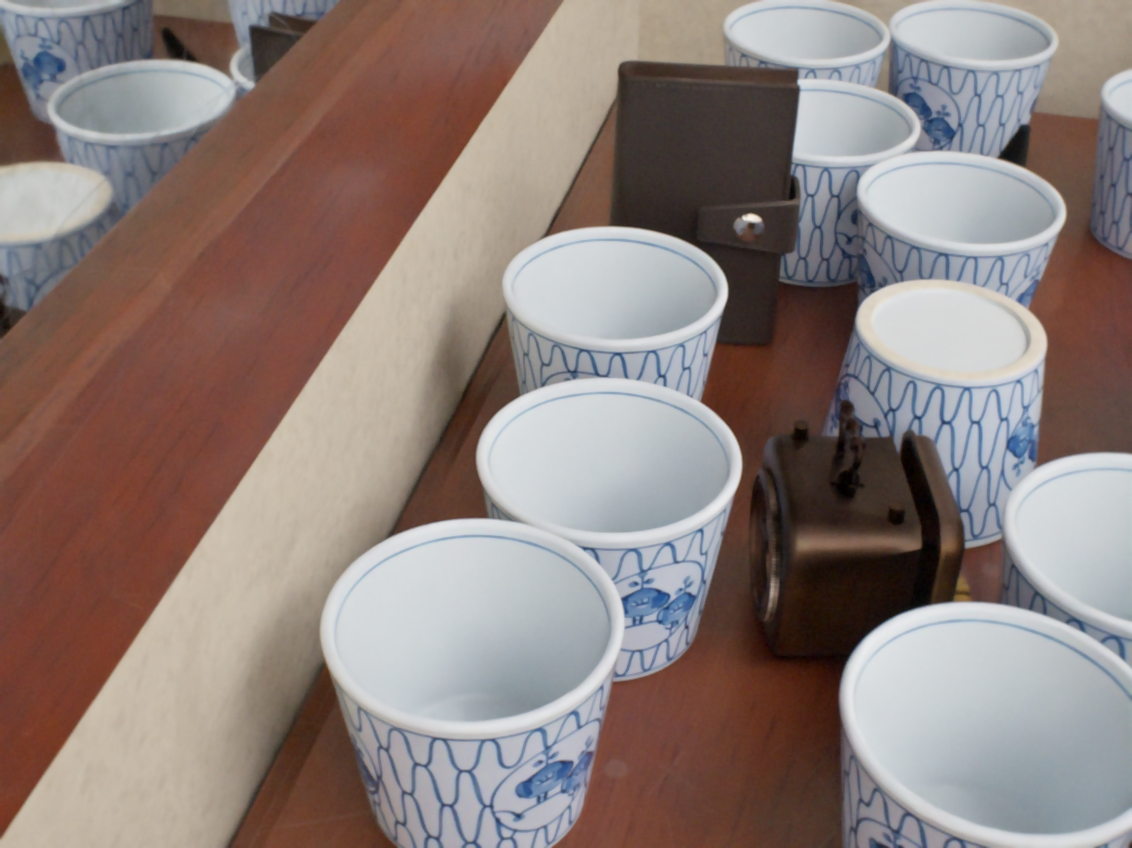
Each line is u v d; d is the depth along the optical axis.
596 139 0.834
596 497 0.521
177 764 0.403
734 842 0.435
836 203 0.650
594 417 0.507
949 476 0.522
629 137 0.591
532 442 0.501
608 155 0.785
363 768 0.418
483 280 0.640
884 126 0.691
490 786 0.396
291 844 0.432
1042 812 0.431
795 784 0.452
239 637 0.432
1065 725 0.418
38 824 0.334
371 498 0.534
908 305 0.546
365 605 0.432
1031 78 0.732
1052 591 0.423
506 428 0.488
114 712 0.362
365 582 0.430
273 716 0.470
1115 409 0.609
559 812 0.422
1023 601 0.437
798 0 0.781
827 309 0.667
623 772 0.455
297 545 0.467
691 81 0.576
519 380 0.564
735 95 0.577
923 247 0.583
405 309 0.539
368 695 0.387
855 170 0.639
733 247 0.616
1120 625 0.412
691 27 0.901
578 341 0.522
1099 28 0.845
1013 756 0.433
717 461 0.484
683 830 0.438
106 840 0.368
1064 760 0.420
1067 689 0.414
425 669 0.460
